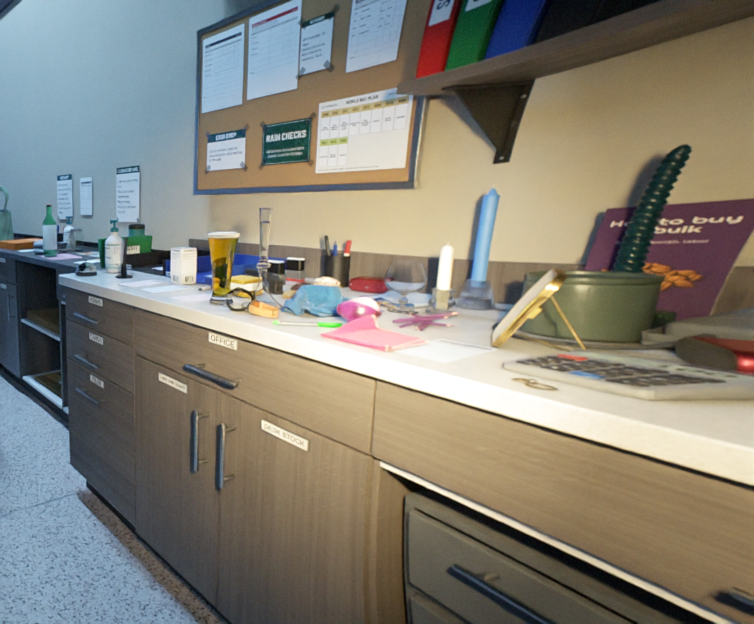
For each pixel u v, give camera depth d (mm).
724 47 1165
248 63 1923
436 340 1017
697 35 1180
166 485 1587
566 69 1229
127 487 1794
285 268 1801
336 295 1256
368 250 1625
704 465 692
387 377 916
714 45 1170
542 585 868
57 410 2988
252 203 2019
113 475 1872
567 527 790
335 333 1066
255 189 1947
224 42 2017
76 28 3077
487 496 842
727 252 1099
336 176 1657
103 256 2330
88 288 1843
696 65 1177
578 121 1248
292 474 1156
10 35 3959
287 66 1776
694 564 739
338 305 1151
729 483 708
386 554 1035
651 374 819
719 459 686
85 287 1862
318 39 1665
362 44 1545
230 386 1301
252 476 1265
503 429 811
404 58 1453
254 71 1902
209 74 2104
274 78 1828
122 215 2811
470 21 1131
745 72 1154
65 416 2898
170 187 2444
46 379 3159
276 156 1852
